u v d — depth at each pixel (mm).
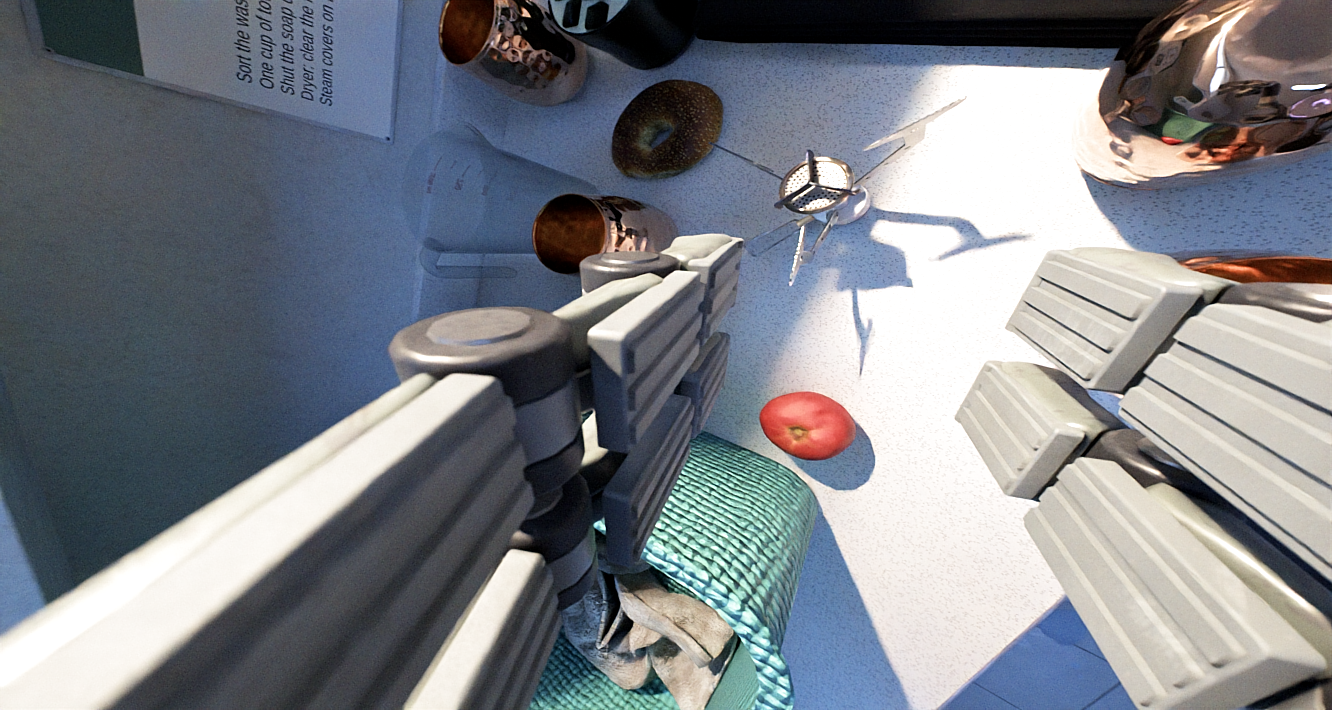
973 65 258
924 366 299
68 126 287
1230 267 202
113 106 296
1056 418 65
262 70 336
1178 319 50
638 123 367
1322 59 130
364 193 435
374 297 494
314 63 356
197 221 355
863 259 309
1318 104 135
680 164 356
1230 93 142
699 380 79
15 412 326
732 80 340
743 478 321
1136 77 159
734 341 378
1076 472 56
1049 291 70
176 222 346
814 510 341
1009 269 265
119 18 278
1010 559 290
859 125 297
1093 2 205
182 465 434
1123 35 214
